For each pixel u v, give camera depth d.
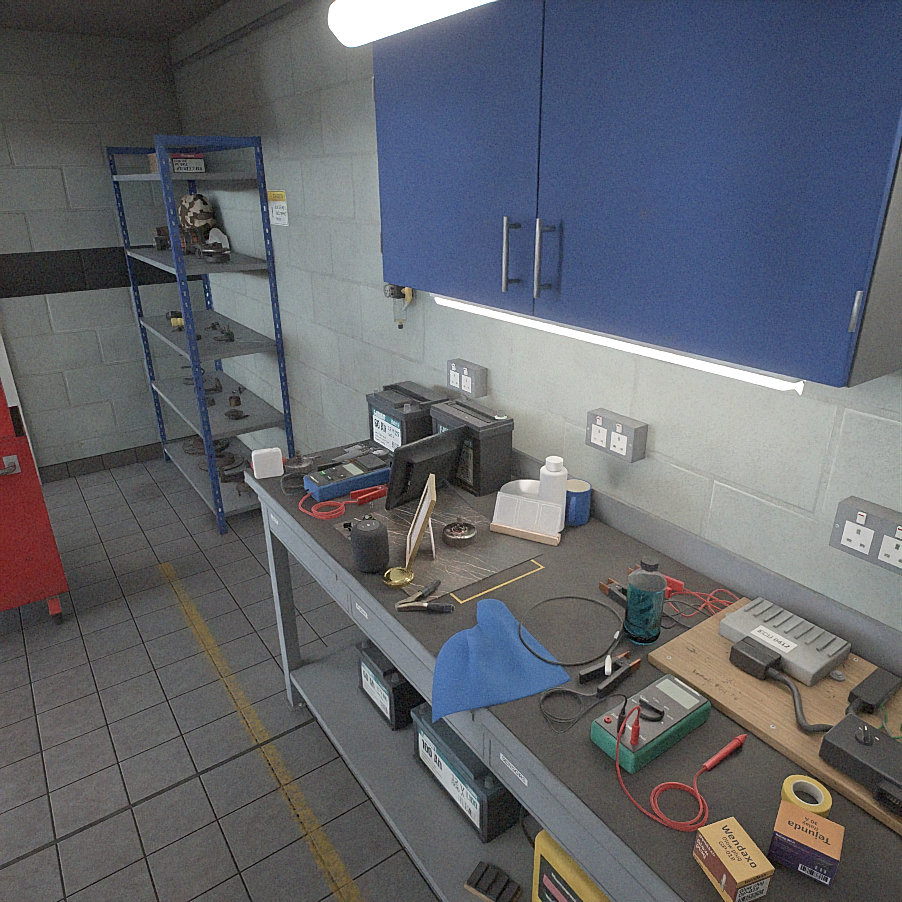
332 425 3.042
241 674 2.477
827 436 1.181
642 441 1.519
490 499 1.814
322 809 1.943
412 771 1.873
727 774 0.974
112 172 3.686
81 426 4.083
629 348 1.234
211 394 3.882
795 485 1.252
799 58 0.801
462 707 1.108
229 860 1.797
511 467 1.954
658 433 1.494
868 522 1.109
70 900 1.697
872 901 0.799
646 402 1.502
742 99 0.869
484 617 1.273
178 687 2.416
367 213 2.338
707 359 1.094
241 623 2.762
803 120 0.813
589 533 1.637
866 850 0.860
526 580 1.449
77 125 3.602
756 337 0.930
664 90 0.959
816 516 1.234
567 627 1.297
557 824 1.059
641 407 1.517
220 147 3.408
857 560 1.186
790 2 0.794
